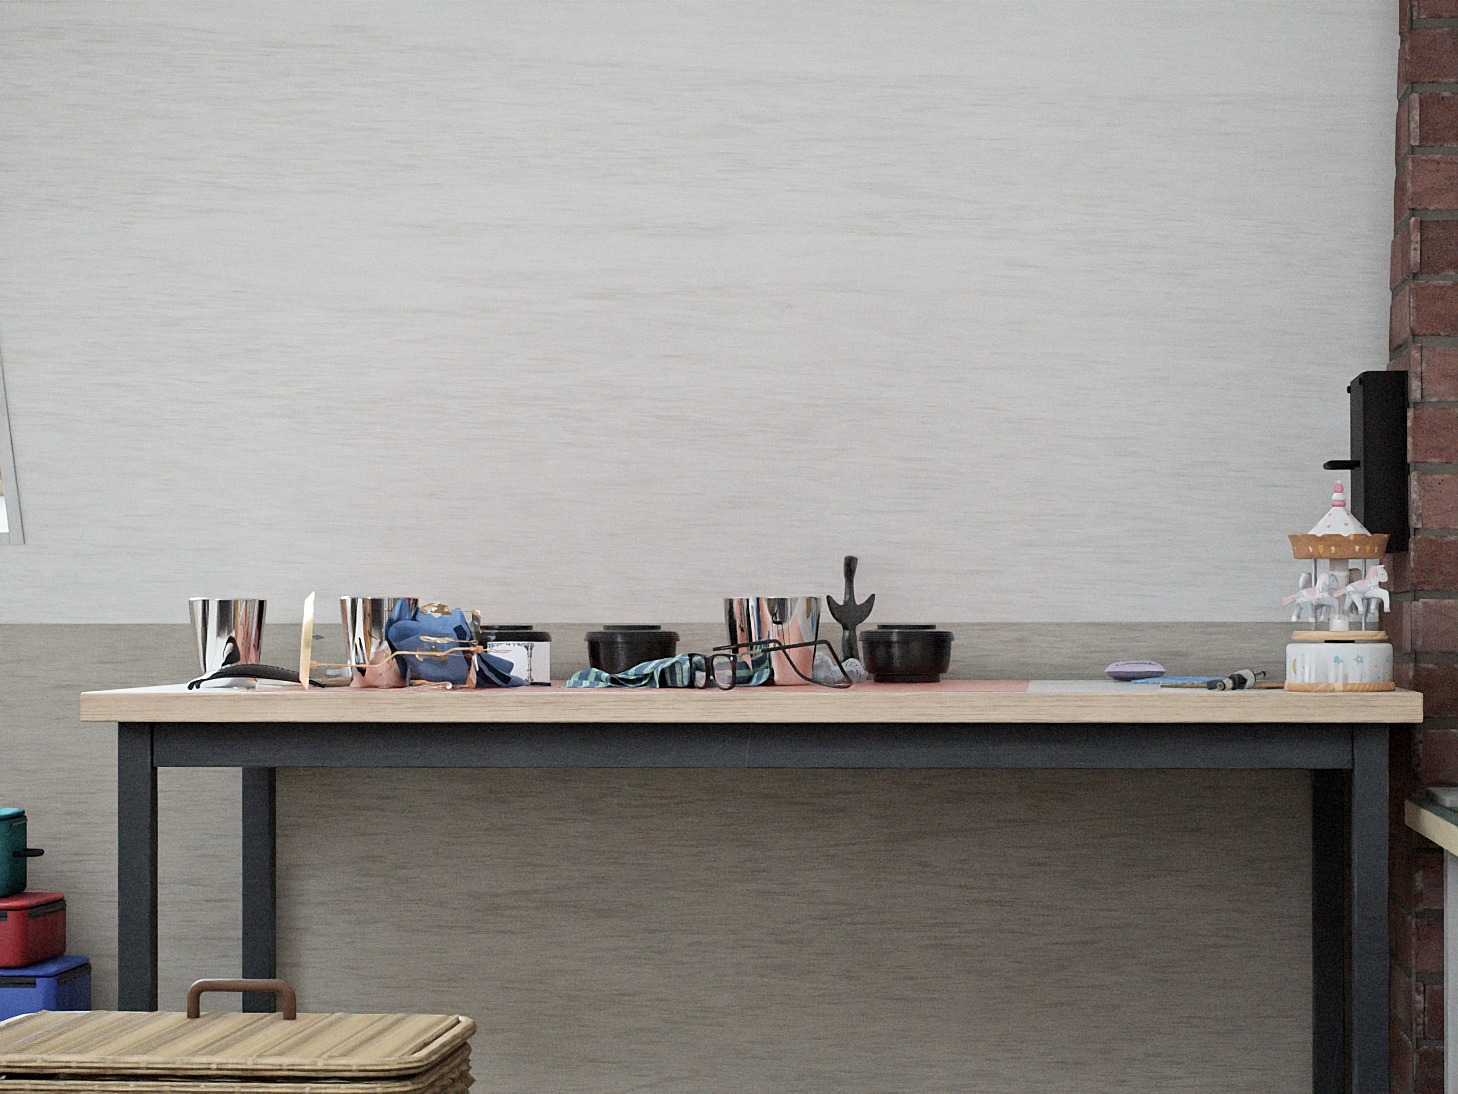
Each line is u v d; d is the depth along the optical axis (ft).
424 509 14.768
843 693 12.478
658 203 14.161
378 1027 10.765
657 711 12.529
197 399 14.649
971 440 14.460
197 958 15.031
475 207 14.226
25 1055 10.151
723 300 14.303
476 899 14.935
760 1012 14.826
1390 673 12.508
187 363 14.589
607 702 12.545
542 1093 14.898
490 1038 14.920
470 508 14.750
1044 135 13.929
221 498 14.819
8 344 14.616
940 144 13.976
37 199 14.354
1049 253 14.119
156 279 14.453
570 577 14.840
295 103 14.111
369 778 14.982
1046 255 14.124
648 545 14.755
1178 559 14.598
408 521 14.795
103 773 15.079
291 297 14.439
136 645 15.076
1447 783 13.204
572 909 14.900
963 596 14.738
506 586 14.879
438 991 14.942
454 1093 10.672
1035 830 14.742
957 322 14.264
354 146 14.163
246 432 14.691
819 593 14.782
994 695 12.430
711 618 14.865
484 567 14.852
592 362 14.452
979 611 14.759
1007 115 13.908
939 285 14.208
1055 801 14.737
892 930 14.786
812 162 14.045
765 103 13.964
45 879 15.093
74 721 15.093
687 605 14.850
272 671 13.003
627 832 14.886
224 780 15.034
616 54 13.931
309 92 14.088
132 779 12.791
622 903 14.883
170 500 14.840
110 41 14.067
